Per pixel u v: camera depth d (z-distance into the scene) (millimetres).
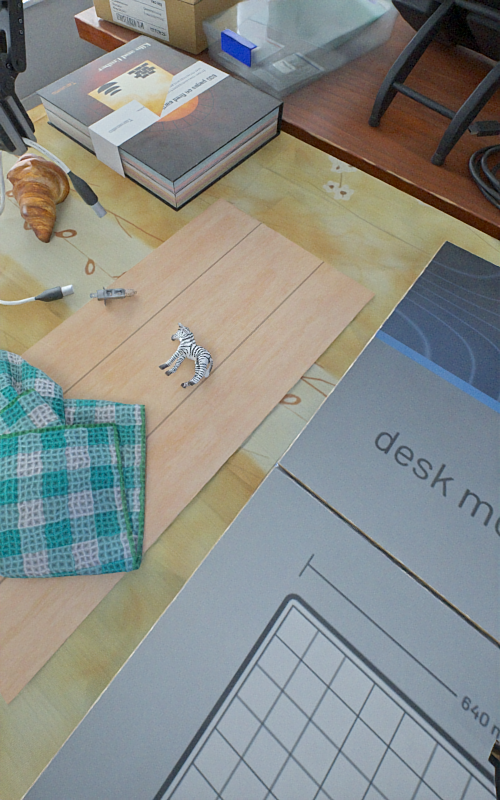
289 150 622
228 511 377
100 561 347
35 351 466
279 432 411
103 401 423
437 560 234
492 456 261
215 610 227
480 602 224
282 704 206
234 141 575
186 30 723
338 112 651
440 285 328
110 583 351
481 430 270
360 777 192
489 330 306
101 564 347
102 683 319
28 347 471
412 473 258
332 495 253
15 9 298
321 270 508
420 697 205
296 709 205
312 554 238
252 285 501
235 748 199
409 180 569
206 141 563
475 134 612
